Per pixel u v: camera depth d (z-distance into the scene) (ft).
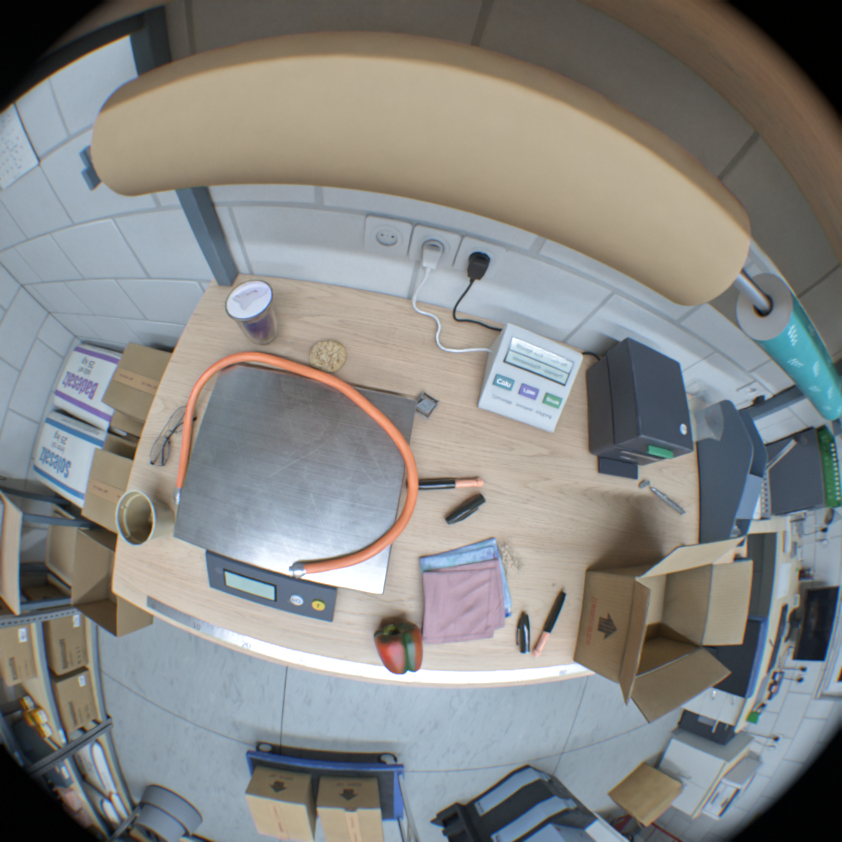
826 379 0.667
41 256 1.413
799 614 2.312
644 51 0.344
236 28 0.402
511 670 1.473
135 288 2.186
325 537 1.445
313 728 3.195
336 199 1.409
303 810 1.717
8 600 1.105
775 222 0.650
